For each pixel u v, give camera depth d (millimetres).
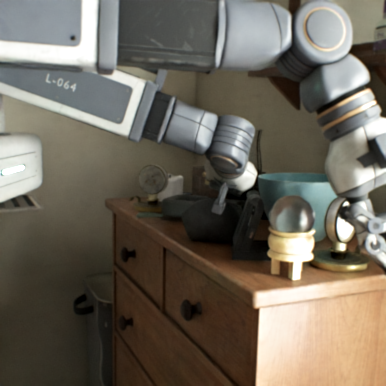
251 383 797
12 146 752
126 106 756
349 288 810
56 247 1959
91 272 2028
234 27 488
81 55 459
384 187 1172
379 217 519
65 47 455
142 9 469
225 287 823
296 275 801
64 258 1977
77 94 751
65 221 1957
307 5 507
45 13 447
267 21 495
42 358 2002
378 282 832
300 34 502
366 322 854
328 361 834
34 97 751
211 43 485
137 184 2048
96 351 1803
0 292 1902
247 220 895
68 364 2048
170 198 1211
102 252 2033
